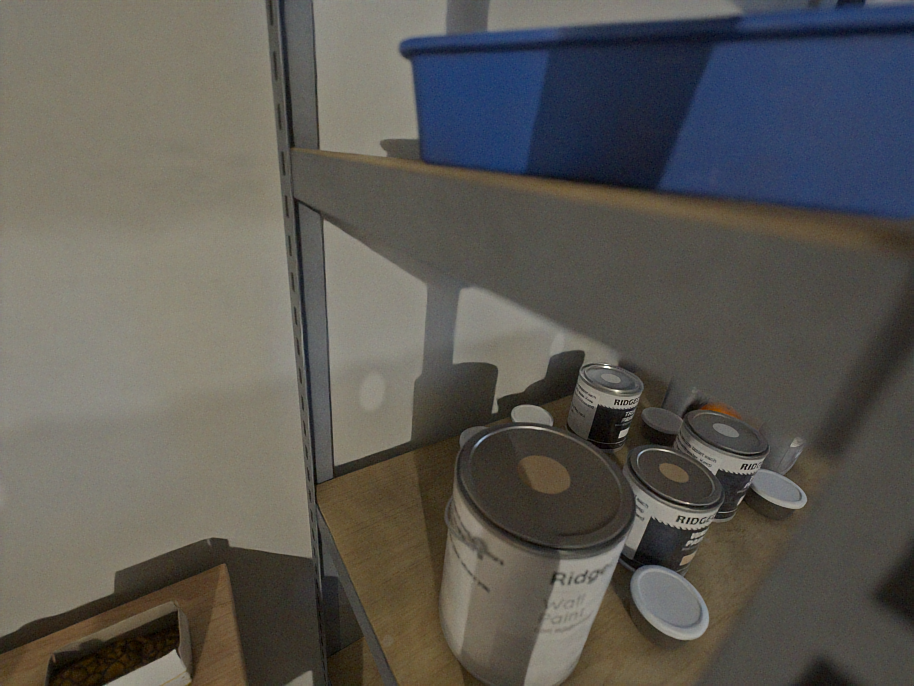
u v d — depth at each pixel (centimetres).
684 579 43.9
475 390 73.0
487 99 22.0
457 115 23.4
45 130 31.3
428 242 18.7
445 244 17.6
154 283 39.2
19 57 29.2
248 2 34.9
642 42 17.3
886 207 15.3
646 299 10.4
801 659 8.6
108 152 33.7
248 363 47.6
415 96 24.7
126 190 35.3
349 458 62.5
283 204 39.6
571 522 30.8
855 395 7.3
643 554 47.1
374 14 40.6
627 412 66.2
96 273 36.5
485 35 20.1
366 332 55.1
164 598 48.6
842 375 7.4
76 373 38.6
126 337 39.7
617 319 11.2
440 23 44.5
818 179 16.0
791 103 15.5
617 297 11.0
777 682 9.1
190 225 39.0
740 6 71.7
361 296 52.4
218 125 37.1
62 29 29.8
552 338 80.0
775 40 15.1
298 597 68.6
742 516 58.9
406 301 56.7
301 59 36.1
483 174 17.6
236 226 41.2
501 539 29.6
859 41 14.0
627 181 19.8
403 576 45.4
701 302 9.3
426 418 68.7
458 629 37.1
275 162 40.9
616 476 35.7
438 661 38.1
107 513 45.4
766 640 9.1
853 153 15.2
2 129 30.1
